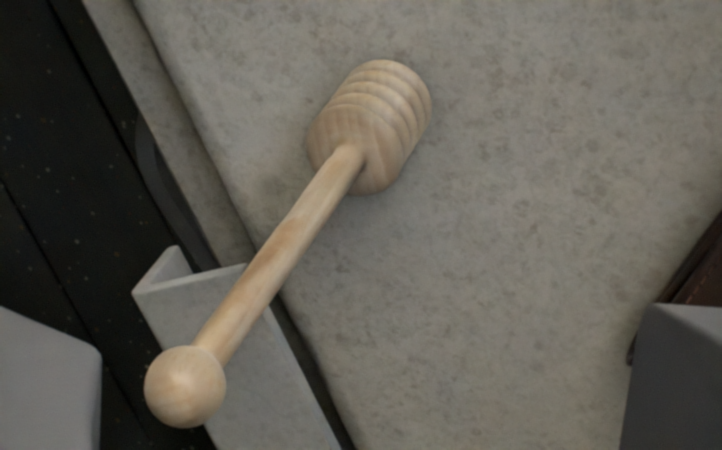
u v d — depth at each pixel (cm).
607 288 29.6
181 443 172.6
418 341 31.9
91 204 156.9
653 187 28.0
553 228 29.2
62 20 145.0
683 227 28.2
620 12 26.3
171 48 29.9
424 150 29.2
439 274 30.8
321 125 26.6
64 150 154.0
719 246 26.4
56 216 159.5
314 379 36.8
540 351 31.0
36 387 6.9
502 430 32.5
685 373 9.9
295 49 28.9
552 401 31.6
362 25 28.1
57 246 161.8
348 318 32.2
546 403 31.7
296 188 30.8
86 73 147.9
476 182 29.2
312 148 26.9
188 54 29.8
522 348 31.1
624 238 28.8
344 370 33.1
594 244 29.1
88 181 155.3
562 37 26.9
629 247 28.9
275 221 31.4
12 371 7.3
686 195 27.8
